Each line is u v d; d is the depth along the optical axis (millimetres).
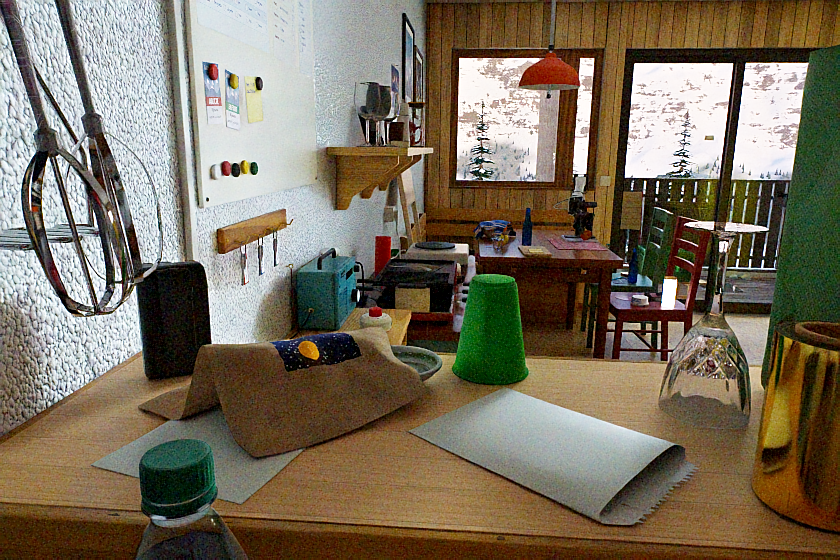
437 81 4753
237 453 470
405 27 3150
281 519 394
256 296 1102
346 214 1878
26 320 529
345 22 1783
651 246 4217
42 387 552
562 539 377
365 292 2089
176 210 793
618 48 4592
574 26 4579
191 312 613
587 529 387
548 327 4593
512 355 624
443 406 568
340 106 1749
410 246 2669
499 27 4625
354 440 500
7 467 452
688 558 363
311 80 1397
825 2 4401
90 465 456
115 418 535
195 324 627
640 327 4449
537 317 4702
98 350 634
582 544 372
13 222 511
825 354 367
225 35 910
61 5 253
